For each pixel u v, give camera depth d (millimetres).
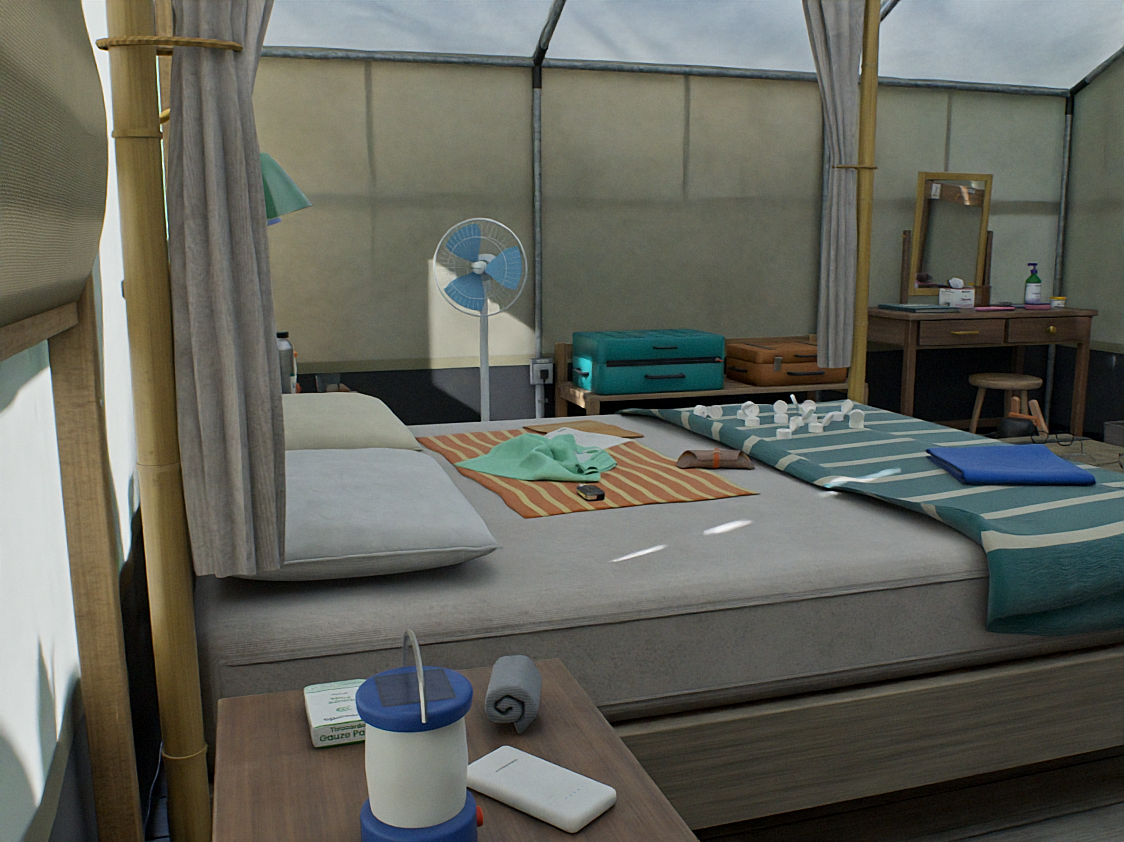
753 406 2841
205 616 1411
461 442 2596
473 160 4241
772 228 4695
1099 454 2943
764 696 1616
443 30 4000
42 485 1030
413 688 820
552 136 4318
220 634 1356
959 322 4432
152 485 1219
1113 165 4827
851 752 1630
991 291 5101
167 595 1245
